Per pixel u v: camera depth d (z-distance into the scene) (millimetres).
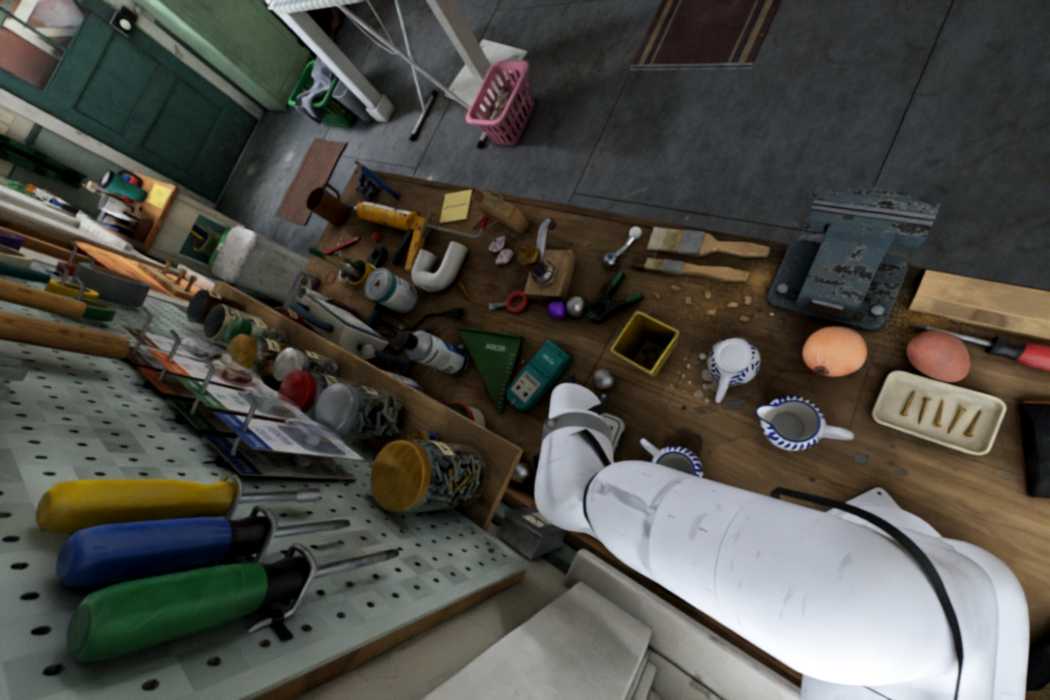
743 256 729
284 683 210
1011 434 535
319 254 928
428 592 335
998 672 306
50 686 162
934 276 598
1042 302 542
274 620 235
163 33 3064
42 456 288
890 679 175
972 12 1486
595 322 823
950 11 1518
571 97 2208
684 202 1779
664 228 815
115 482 244
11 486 250
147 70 3090
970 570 211
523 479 776
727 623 216
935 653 175
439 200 1118
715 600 215
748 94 1777
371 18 3349
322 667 233
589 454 380
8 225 1394
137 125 3136
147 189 2174
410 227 1082
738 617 203
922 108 1477
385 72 3056
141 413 412
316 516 371
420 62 2895
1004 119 1366
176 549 226
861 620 167
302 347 779
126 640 174
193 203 2111
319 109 2936
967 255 1318
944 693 198
